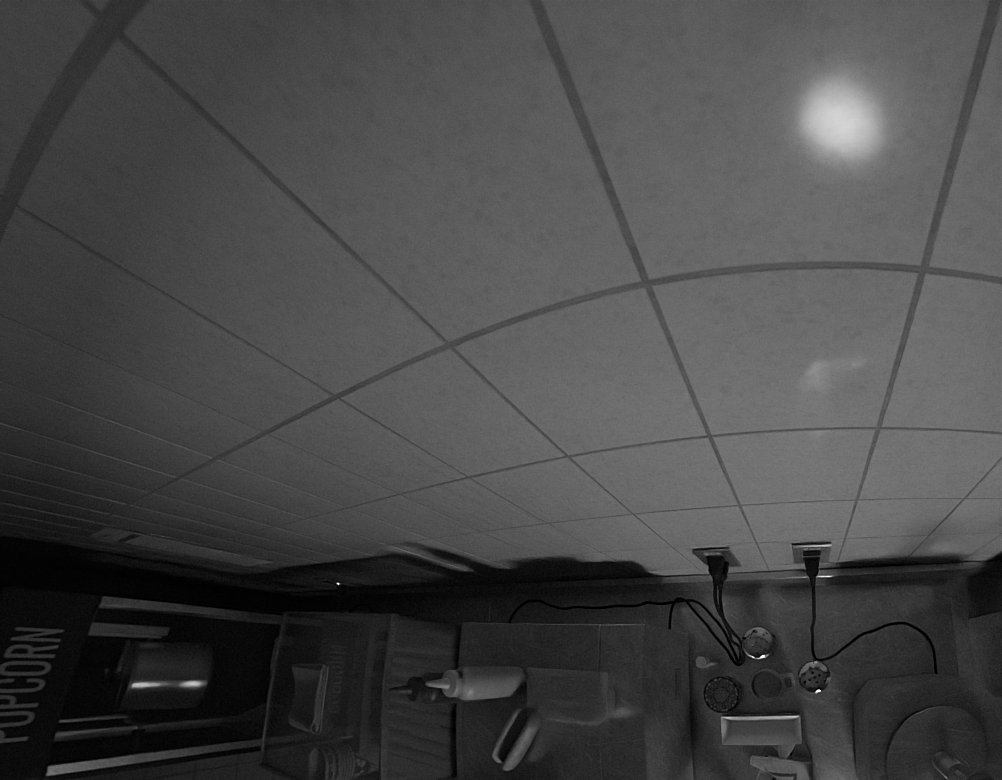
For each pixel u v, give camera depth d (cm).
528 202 8.9
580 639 57.1
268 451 15.9
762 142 8.6
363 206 6.3
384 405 16.6
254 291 6.6
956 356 20.6
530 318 14.6
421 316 11.9
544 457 28.4
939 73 6.1
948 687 58.0
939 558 74.4
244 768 65.5
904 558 73.0
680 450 30.8
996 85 6.1
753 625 84.6
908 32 5.1
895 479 38.7
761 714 75.0
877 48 5.6
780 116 7.7
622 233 11.4
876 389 24.3
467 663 55.3
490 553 53.7
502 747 48.2
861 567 77.9
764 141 8.5
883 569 77.7
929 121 7.6
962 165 9.1
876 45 5.5
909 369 22.1
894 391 24.5
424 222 7.9
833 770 75.3
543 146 7.1
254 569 46.0
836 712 79.0
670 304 15.9
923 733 54.6
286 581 60.4
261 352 9.2
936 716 55.4
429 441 22.0
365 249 7.7
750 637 72.5
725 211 11.3
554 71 5.1
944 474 37.5
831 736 77.5
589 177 8.7
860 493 42.2
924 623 84.3
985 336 18.6
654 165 8.8
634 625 57.8
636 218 10.9
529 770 50.2
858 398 25.3
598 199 9.6
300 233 5.9
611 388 21.7
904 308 17.1
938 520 51.8
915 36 5.2
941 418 27.6
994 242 12.4
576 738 52.3
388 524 35.7
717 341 19.1
